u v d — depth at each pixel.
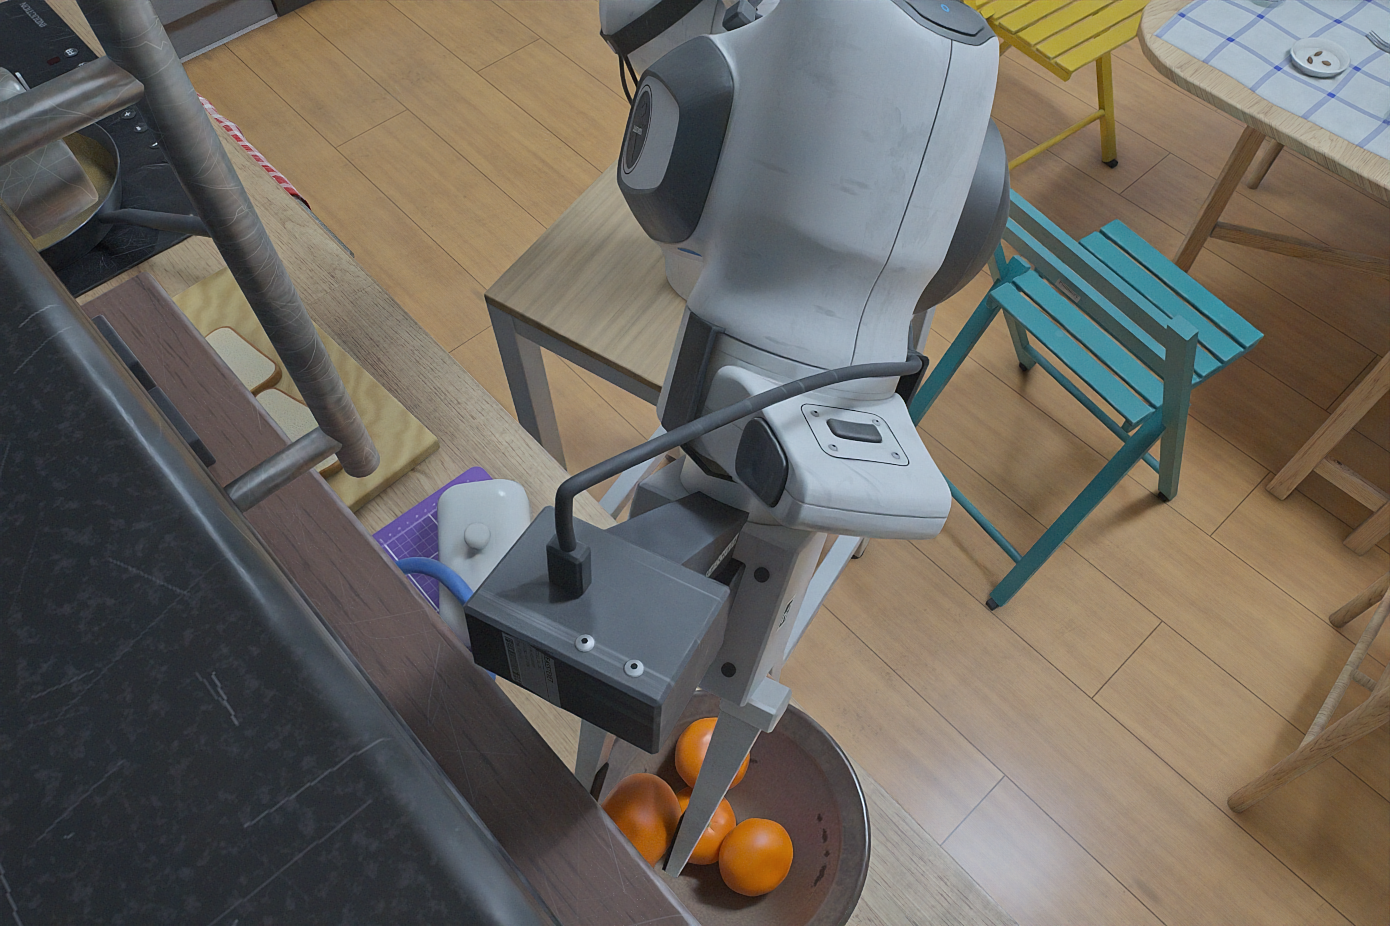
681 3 0.928
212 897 0.063
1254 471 2.087
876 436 0.355
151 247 1.175
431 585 0.949
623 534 0.326
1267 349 2.255
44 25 1.397
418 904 0.063
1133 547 1.994
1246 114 1.568
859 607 1.928
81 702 0.070
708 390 0.371
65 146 0.269
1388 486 2.067
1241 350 1.682
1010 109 2.684
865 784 0.854
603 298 1.236
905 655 1.876
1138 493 2.059
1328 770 1.763
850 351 0.359
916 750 1.783
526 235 2.445
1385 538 2.004
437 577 0.882
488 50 2.820
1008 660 1.871
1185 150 2.599
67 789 0.066
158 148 1.265
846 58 0.327
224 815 0.066
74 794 0.066
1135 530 2.014
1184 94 2.715
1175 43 1.652
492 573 0.303
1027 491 2.062
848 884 0.680
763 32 0.369
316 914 0.062
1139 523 2.023
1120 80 2.746
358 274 1.160
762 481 0.345
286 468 0.302
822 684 1.847
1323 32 1.666
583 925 0.309
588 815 0.326
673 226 0.403
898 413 0.379
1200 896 1.655
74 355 0.086
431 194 2.519
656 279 1.253
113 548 0.076
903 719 1.812
